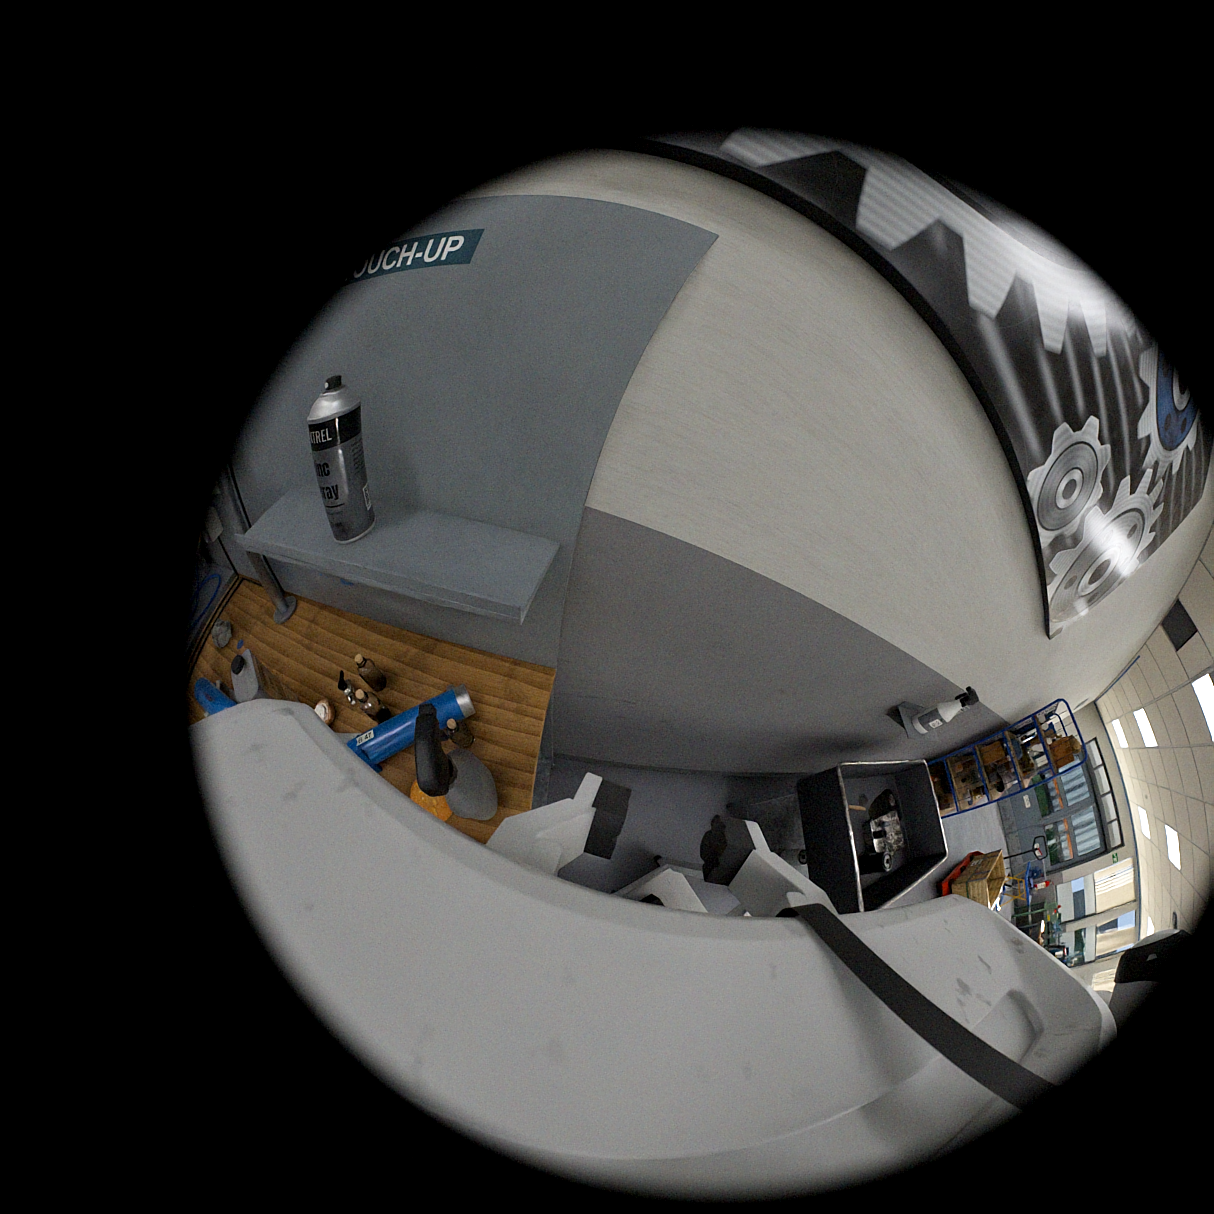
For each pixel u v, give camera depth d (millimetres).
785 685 727
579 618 463
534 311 92
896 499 308
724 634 536
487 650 485
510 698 476
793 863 1206
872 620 527
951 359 137
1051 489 211
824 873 846
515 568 267
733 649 578
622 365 163
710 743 1086
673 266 86
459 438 171
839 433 241
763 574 420
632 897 875
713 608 475
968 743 2180
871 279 86
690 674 647
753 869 70
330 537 116
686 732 964
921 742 1609
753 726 961
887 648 617
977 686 906
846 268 81
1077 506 214
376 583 157
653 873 982
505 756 420
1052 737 1668
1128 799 1614
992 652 681
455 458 187
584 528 323
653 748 1103
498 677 479
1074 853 2375
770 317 138
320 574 191
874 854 988
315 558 94
